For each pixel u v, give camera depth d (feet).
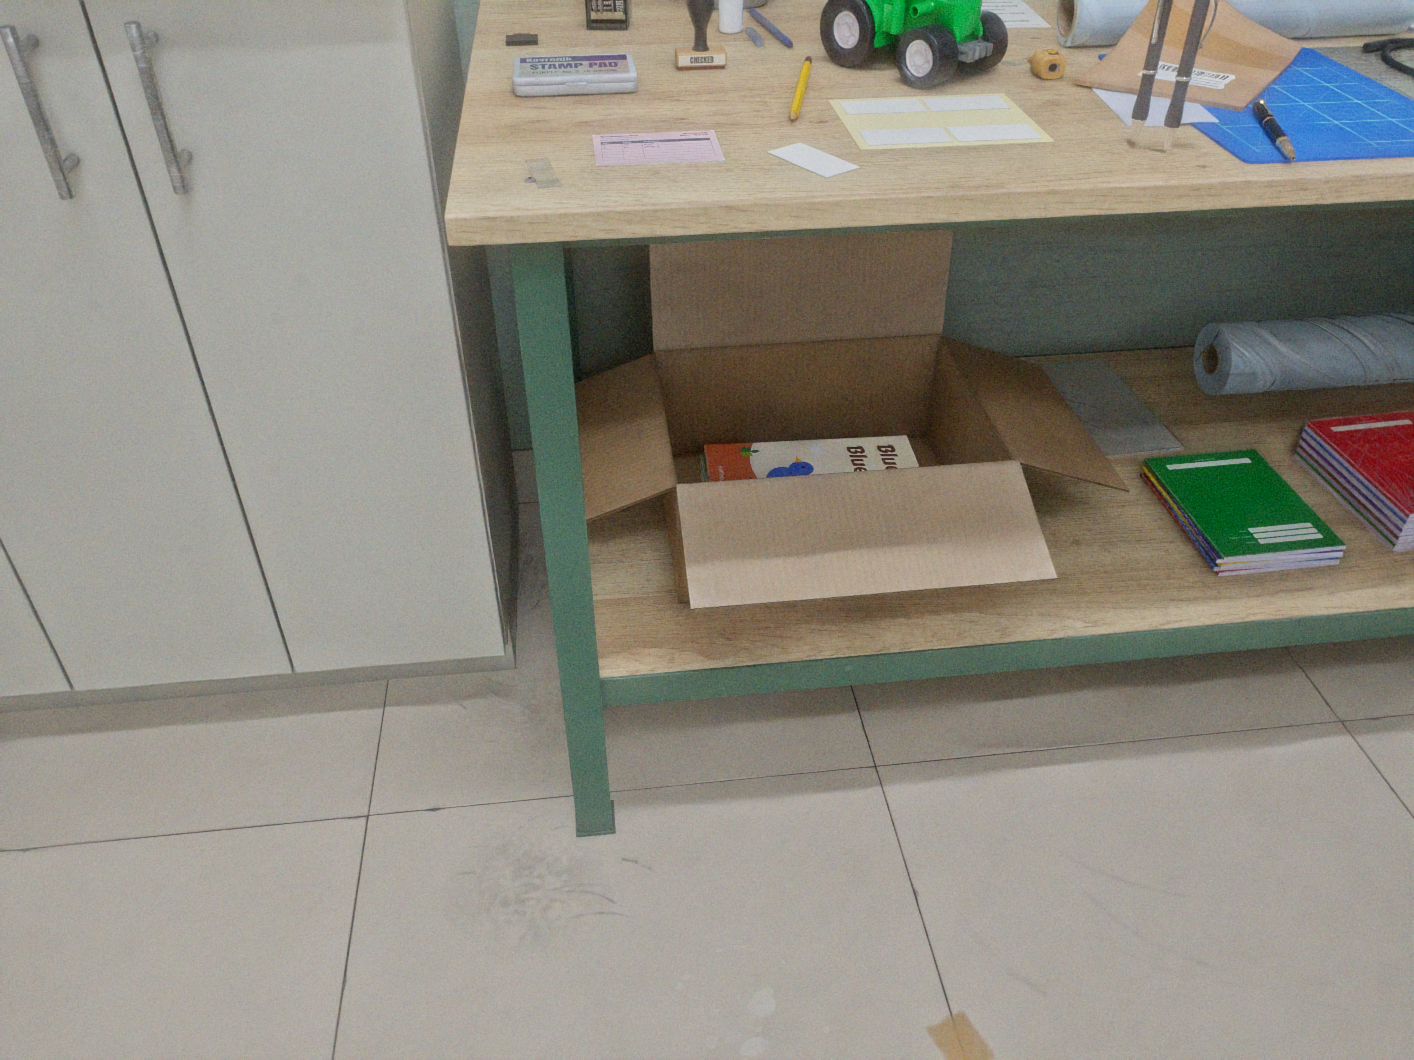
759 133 3.055
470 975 3.780
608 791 4.094
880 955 3.841
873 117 3.157
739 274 4.361
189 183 3.286
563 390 3.069
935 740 4.604
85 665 4.323
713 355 4.534
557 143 2.990
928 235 4.370
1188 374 5.381
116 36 3.031
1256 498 4.434
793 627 3.974
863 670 3.895
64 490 3.850
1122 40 3.587
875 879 4.080
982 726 4.664
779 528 3.674
